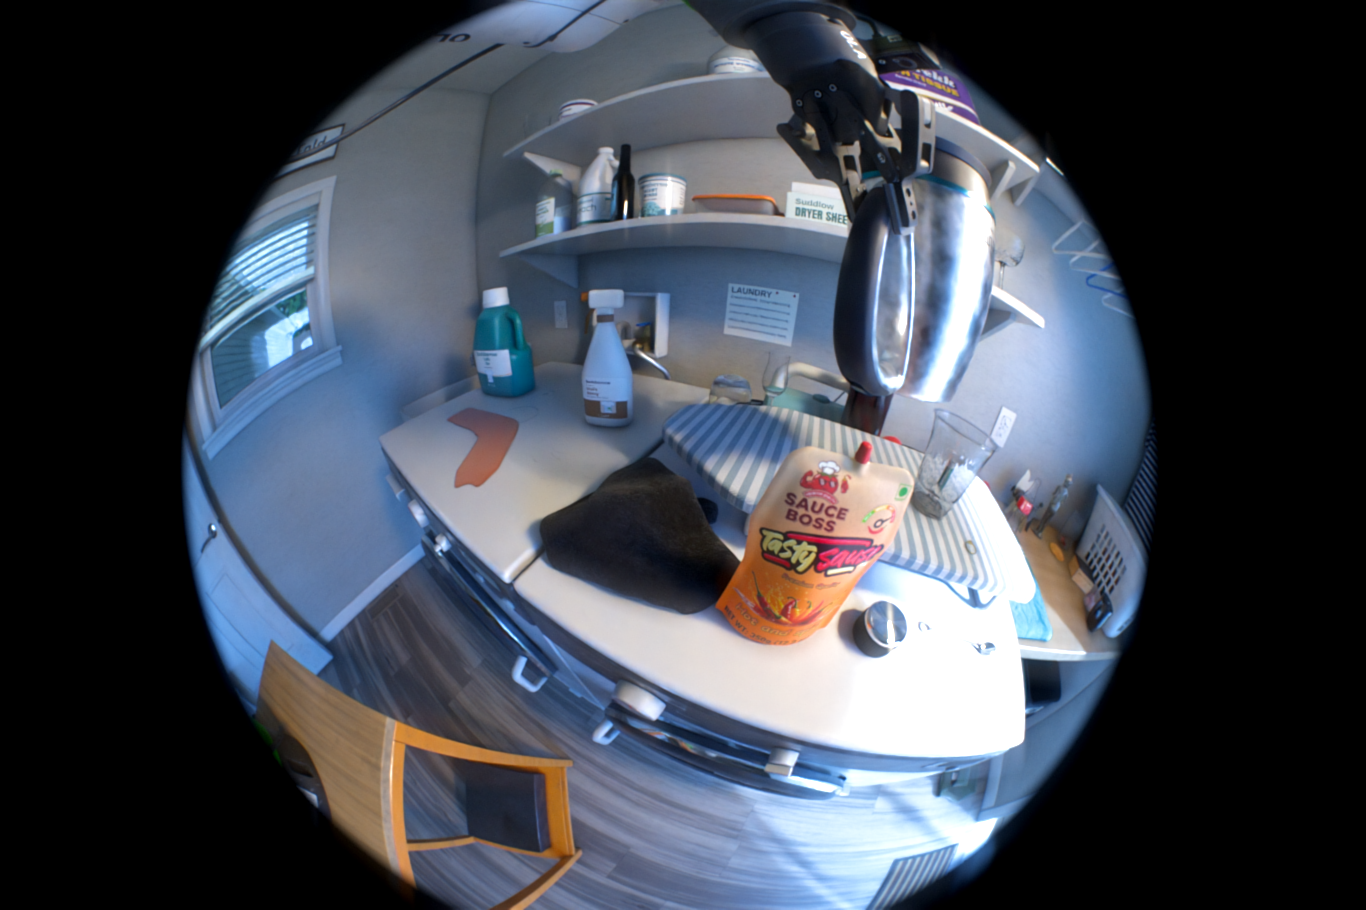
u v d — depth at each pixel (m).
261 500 0.341
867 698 0.175
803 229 0.351
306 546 0.591
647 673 0.214
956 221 0.088
